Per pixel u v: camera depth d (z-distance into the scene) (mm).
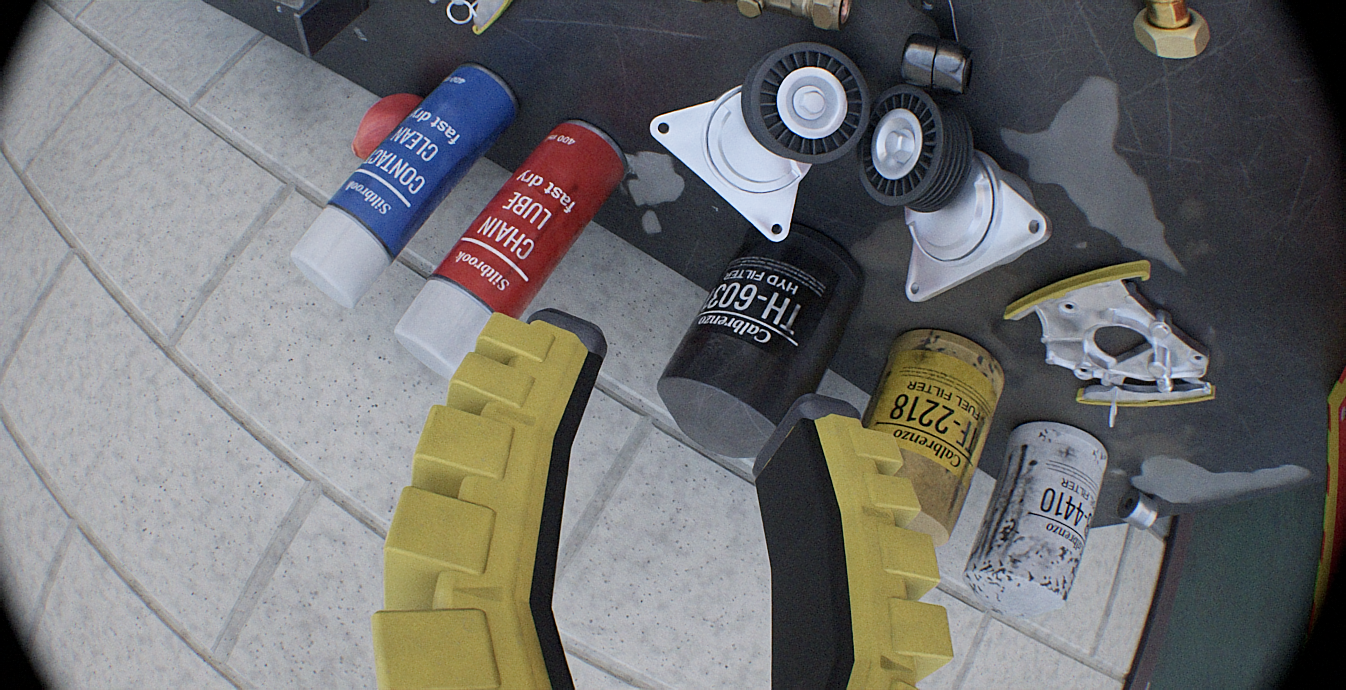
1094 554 591
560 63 404
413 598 69
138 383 430
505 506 73
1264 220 201
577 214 436
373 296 510
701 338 399
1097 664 553
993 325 400
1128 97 213
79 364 415
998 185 254
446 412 80
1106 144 241
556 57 401
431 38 442
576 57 392
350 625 424
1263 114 165
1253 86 160
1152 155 227
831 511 94
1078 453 420
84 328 426
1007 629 541
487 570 66
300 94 552
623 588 483
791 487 106
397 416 485
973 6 228
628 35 353
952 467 387
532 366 93
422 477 76
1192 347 286
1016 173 291
